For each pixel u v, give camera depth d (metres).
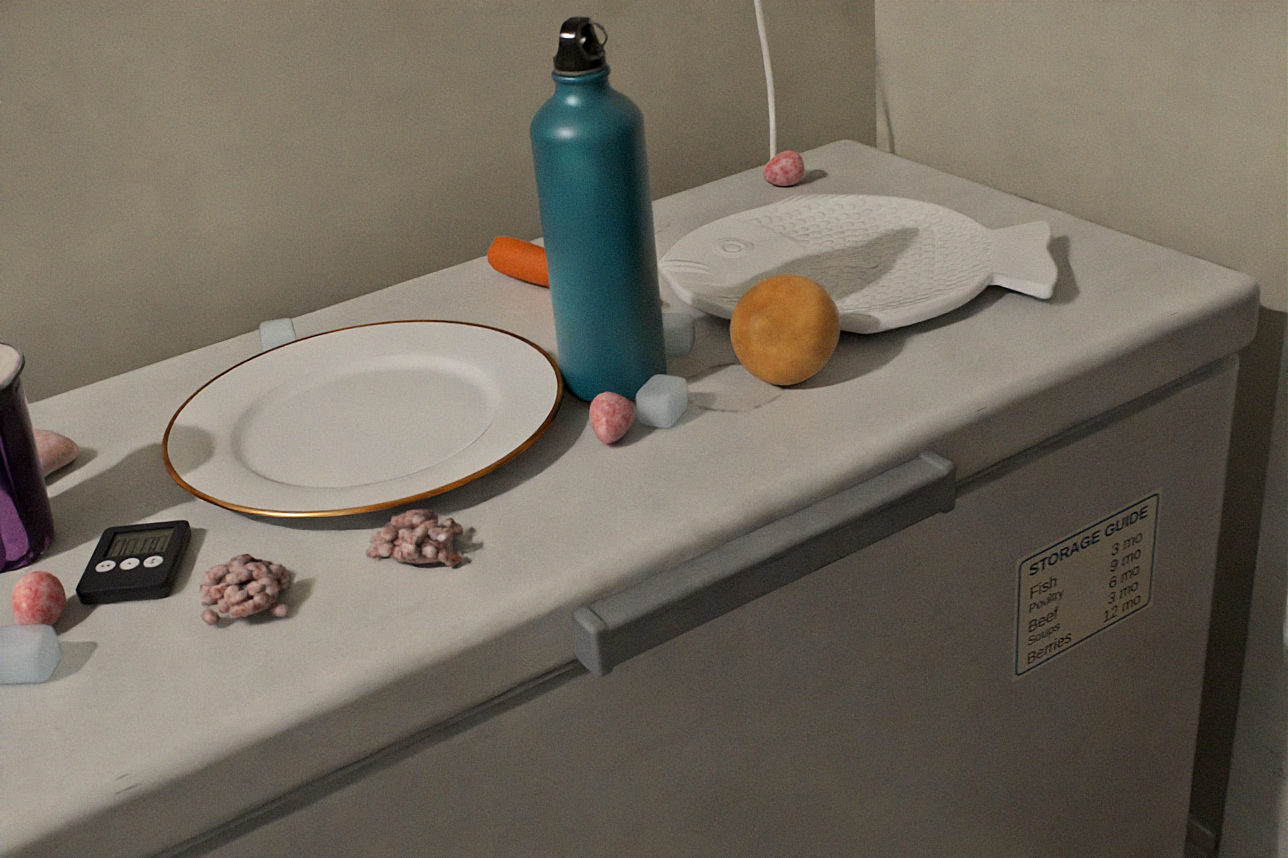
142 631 0.867
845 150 1.440
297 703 0.802
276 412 1.072
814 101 1.550
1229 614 1.417
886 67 1.563
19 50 1.129
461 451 0.984
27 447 0.917
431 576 0.887
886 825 1.125
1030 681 1.157
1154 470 1.142
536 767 0.911
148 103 1.194
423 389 1.081
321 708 0.806
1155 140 1.304
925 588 1.047
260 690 0.809
